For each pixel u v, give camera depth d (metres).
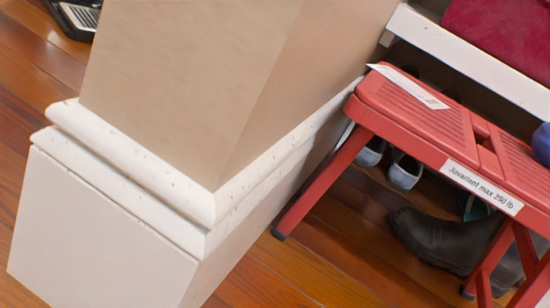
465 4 0.604
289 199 0.677
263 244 0.566
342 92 0.627
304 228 0.638
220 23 0.250
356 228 0.703
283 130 0.392
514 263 0.676
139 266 0.315
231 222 0.327
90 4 0.928
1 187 0.448
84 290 0.346
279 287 0.516
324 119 0.524
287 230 0.580
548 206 0.411
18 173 0.474
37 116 0.569
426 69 1.022
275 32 0.241
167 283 0.310
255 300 0.482
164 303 0.318
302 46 0.281
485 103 1.001
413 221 0.718
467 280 0.674
